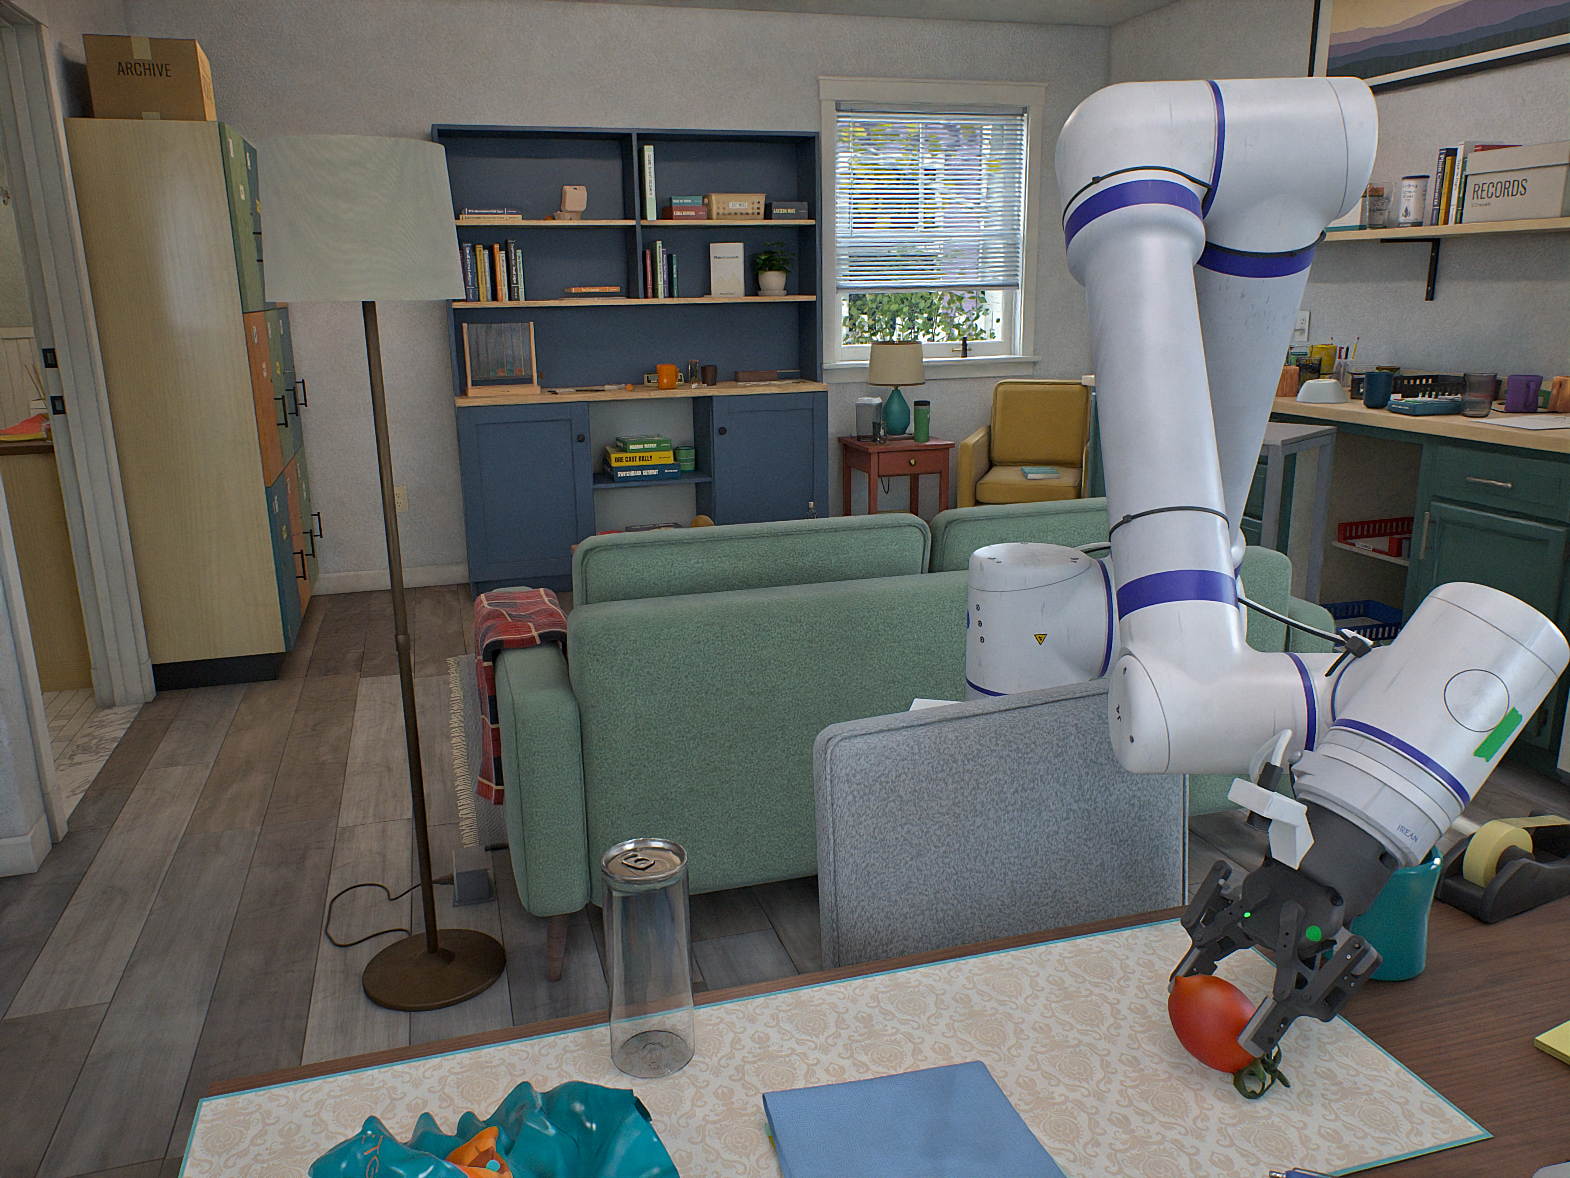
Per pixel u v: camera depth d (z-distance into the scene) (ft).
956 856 3.793
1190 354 3.464
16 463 12.538
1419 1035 2.890
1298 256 3.900
